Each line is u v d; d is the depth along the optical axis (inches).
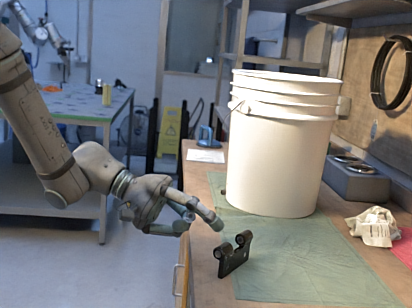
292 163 45.46
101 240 116.35
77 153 35.73
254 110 44.87
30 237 117.29
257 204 47.08
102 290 96.00
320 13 72.17
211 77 219.16
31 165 148.59
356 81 72.22
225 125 95.12
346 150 74.65
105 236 122.23
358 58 72.13
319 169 47.65
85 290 95.37
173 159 211.17
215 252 33.19
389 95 60.94
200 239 40.27
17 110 29.54
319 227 45.69
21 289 93.43
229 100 222.24
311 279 34.90
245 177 47.28
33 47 210.70
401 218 51.10
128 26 211.32
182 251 74.37
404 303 32.78
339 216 49.75
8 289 92.97
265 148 45.40
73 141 204.39
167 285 100.52
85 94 147.80
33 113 30.27
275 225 45.03
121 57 214.42
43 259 106.62
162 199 35.13
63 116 107.77
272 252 38.98
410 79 53.50
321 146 46.55
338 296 32.78
